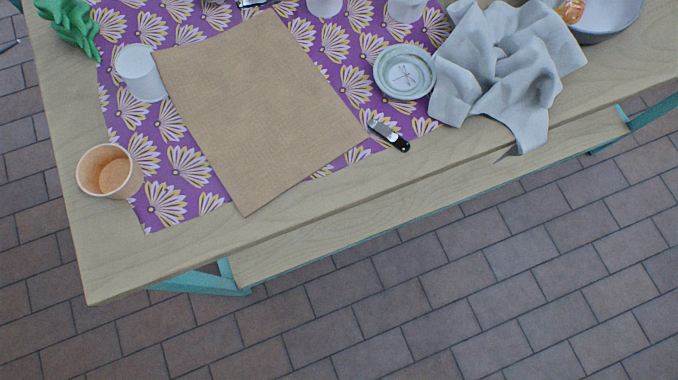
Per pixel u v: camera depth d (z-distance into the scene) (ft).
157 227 1.701
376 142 1.823
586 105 1.889
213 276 2.942
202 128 1.819
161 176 1.768
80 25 1.794
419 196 3.760
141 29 1.989
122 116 1.850
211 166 1.769
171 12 2.020
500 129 1.850
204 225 1.708
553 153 3.897
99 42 1.964
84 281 1.637
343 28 2.001
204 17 2.013
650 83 1.927
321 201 1.743
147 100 1.869
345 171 1.784
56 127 1.834
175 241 1.688
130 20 2.004
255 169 1.765
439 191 3.776
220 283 3.057
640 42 1.993
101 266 1.655
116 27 1.991
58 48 1.955
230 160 1.778
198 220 1.714
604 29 1.978
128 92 1.886
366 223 3.681
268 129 1.823
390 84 1.877
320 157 1.784
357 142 1.807
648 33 2.009
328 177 1.775
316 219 1.765
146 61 1.760
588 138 3.946
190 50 1.870
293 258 3.584
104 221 1.710
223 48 1.941
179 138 1.822
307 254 3.595
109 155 1.728
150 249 1.677
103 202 1.734
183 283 2.288
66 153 1.798
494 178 3.818
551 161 3.873
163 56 1.765
